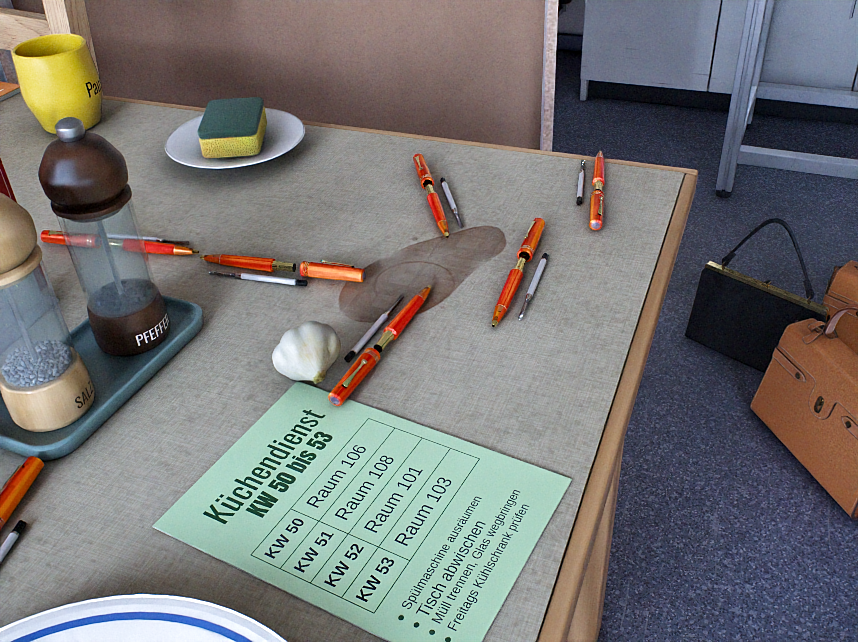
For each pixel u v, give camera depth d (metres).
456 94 1.473
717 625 1.277
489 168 0.876
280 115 0.963
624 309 0.676
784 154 2.166
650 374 1.732
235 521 0.521
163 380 0.632
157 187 0.875
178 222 0.816
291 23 1.415
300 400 0.605
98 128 0.999
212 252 0.771
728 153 2.214
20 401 0.569
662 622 1.285
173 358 0.652
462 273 0.726
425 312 0.685
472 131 1.512
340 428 0.581
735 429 1.599
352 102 1.491
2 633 0.440
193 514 0.526
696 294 1.771
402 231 0.785
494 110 1.487
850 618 1.277
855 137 2.530
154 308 0.643
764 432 1.589
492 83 1.458
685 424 1.615
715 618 1.287
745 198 2.275
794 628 1.268
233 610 0.443
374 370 0.630
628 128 2.646
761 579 1.337
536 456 0.555
